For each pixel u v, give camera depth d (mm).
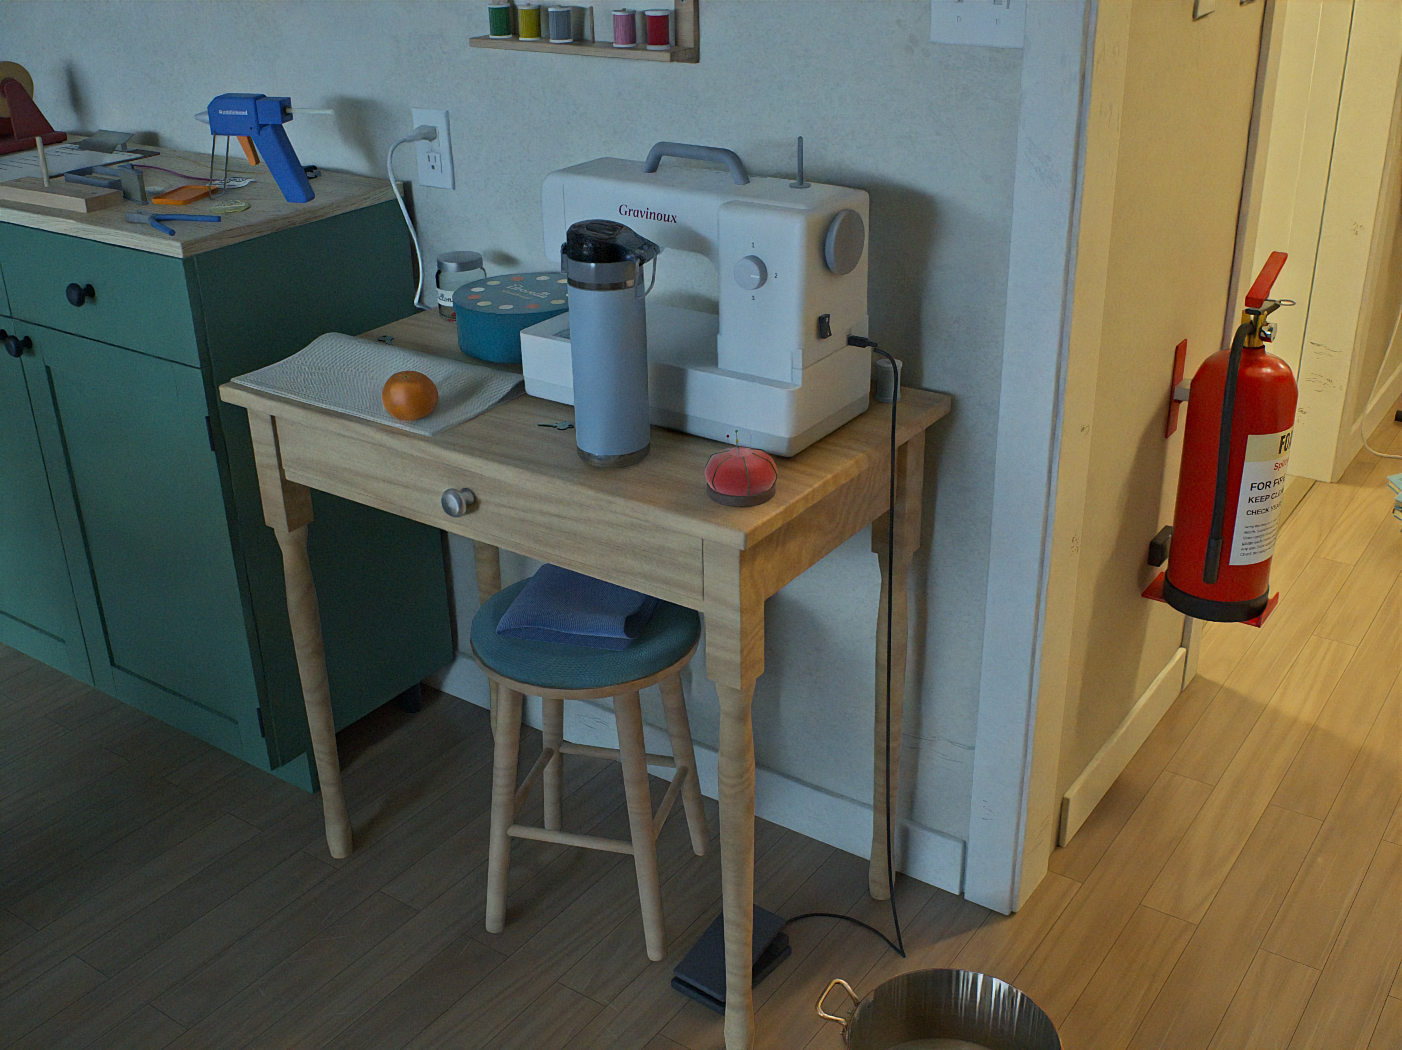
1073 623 1981
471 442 1669
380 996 1914
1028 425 1736
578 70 1943
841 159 1766
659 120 1897
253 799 2313
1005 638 1864
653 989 1917
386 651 2383
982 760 1956
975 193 1682
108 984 1940
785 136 1798
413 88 2125
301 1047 1834
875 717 1951
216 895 2103
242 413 2031
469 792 2320
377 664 2372
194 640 2239
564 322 1785
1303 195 3185
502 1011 1886
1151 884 2083
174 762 2409
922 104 1679
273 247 2009
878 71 1696
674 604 1918
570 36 1887
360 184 2168
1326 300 3176
